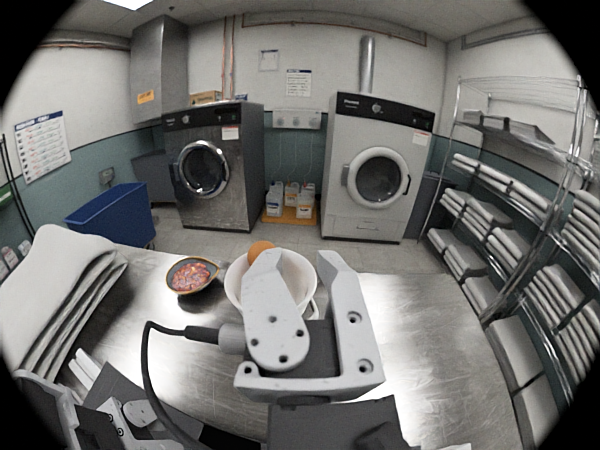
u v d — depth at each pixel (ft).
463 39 3.286
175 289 0.963
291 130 7.585
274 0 3.741
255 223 7.271
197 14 3.817
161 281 1.082
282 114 6.994
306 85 6.458
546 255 2.069
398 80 5.875
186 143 4.964
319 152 8.039
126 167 6.402
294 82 6.412
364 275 1.252
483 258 4.407
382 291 1.132
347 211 5.913
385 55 5.337
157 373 0.599
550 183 1.904
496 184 2.958
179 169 5.272
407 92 6.099
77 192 3.990
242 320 0.933
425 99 6.105
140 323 0.796
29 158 1.656
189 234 6.455
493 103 3.268
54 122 2.213
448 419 0.430
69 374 0.360
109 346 0.615
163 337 0.766
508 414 0.297
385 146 4.712
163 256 1.288
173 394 0.540
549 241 2.005
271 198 7.173
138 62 4.057
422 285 1.162
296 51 5.645
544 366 1.254
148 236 4.951
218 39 5.228
